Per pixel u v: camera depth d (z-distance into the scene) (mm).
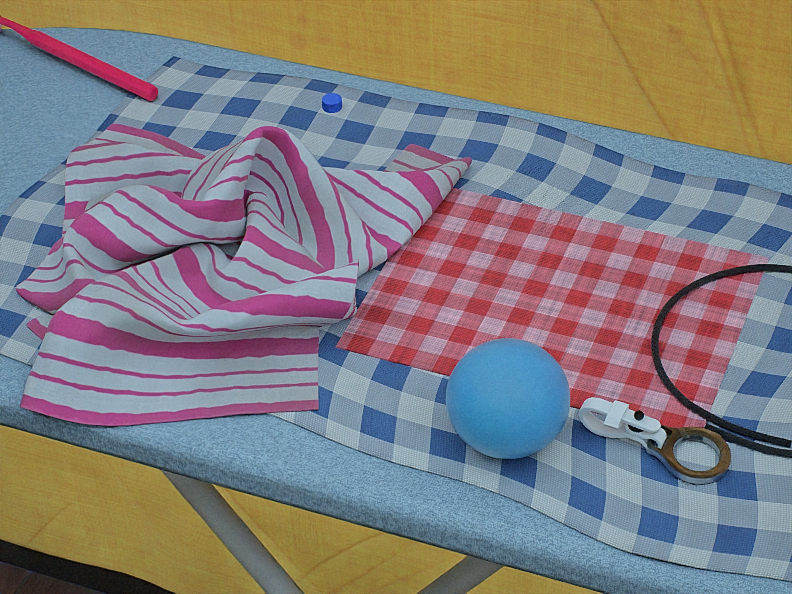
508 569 1873
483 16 1458
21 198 1288
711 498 1071
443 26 1474
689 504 1067
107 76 1373
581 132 1323
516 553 1061
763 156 1437
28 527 2137
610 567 1043
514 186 1280
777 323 1174
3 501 2124
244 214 1222
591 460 1095
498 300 1196
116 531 2086
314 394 1139
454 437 1112
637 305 1188
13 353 1176
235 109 1354
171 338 1141
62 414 1132
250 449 1112
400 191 1236
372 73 1523
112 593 2160
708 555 1040
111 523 2079
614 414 1090
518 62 1474
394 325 1182
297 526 1953
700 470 1086
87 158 1280
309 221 1237
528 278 1210
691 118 1439
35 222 1269
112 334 1137
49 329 1145
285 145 1228
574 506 1069
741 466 1088
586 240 1235
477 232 1245
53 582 2183
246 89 1371
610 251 1227
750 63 1388
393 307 1194
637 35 1413
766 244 1228
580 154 1302
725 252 1222
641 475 1085
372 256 1210
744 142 1435
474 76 1496
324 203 1224
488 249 1232
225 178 1195
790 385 1134
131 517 2059
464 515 1070
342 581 1988
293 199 1242
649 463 1092
